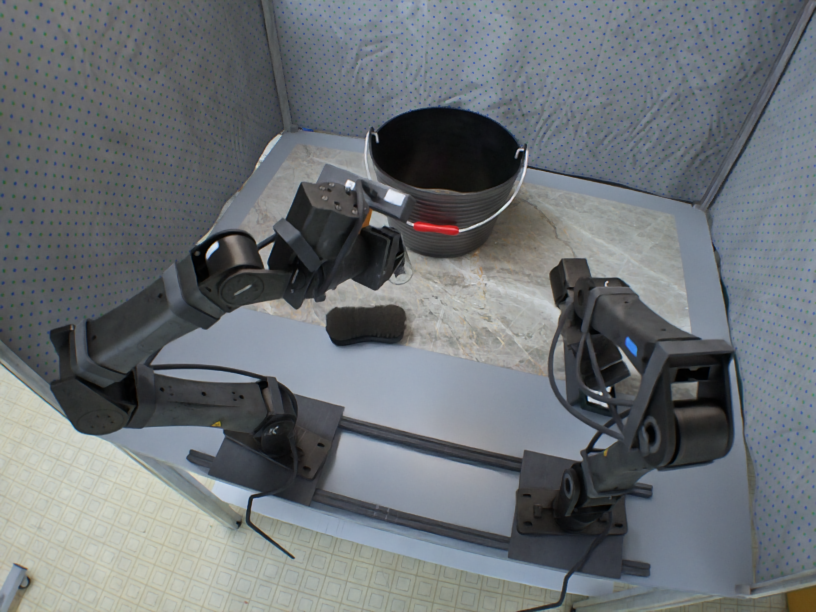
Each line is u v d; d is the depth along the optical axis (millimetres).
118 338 459
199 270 480
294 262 513
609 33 1002
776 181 928
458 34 1107
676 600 840
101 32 691
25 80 583
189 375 924
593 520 689
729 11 880
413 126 1128
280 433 730
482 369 951
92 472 1652
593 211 1243
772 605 1392
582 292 677
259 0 1117
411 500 794
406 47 1163
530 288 1077
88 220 778
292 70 1291
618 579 693
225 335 983
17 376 686
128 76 784
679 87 1054
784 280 838
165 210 984
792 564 620
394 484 810
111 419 520
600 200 1272
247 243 479
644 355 462
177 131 953
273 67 1261
